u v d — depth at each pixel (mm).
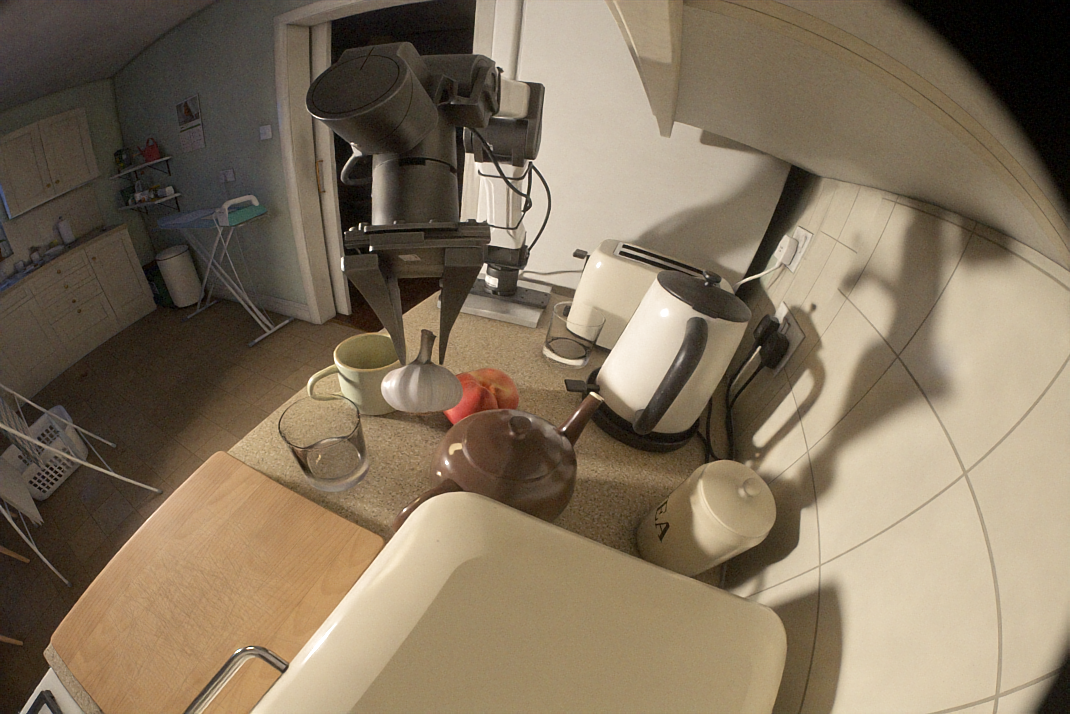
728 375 600
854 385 224
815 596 180
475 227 184
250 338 2131
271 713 120
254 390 1798
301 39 813
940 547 81
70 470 1332
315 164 1498
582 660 143
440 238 186
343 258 183
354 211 4028
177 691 218
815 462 260
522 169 398
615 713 122
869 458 181
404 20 1610
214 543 330
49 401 1704
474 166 1093
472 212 1254
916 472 123
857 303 229
